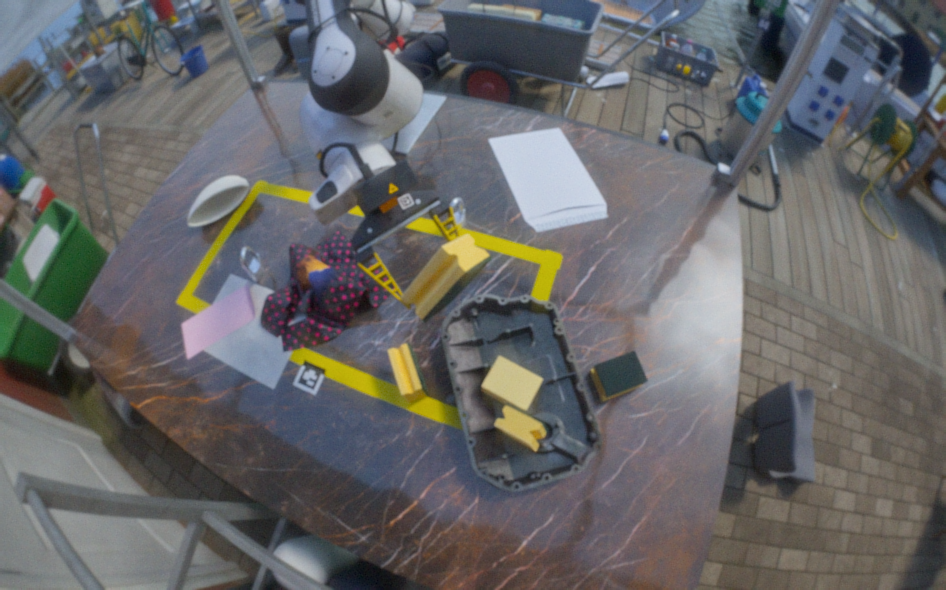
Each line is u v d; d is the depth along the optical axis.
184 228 0.995
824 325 1.601
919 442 1.222
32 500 0.202
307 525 0.651
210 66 2.976
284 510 0.662
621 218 0.963
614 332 0.824
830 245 1.838
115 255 0.968
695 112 2.352
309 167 1.074
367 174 0.420
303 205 1.005
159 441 1.400
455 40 1.950
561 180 1.016
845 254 1.809
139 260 0.951
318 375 0.791
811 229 1.890
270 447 0.719
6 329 1.113
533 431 0.625
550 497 0.677
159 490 1.294
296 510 0.663
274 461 0.707
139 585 0.646
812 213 1.951
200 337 0.829
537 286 0.877
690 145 2.176
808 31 0.534
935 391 1.340
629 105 2.346
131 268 0.938
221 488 1.327
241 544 0.538
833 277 1.732
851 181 2.137
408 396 0.725
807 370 1.498
